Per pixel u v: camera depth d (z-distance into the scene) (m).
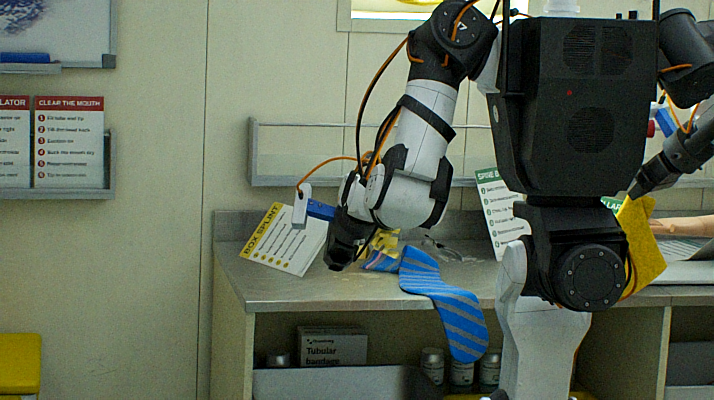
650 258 3.248
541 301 2.862
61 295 3.523
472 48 2.636
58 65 3.325
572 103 2.581
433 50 2.661
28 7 3.352
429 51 2.667
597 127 2.601
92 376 3.580
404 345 3.706
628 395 3.494
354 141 3.591
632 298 3.274
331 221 3.001
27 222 3.470
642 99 2.597
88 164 3.430
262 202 3.576
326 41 3.525
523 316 2.828
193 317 3.600
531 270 2.713
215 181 3.541
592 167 2.623
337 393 3.513
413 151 2.615
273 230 3.420
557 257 2.614
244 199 3.565
